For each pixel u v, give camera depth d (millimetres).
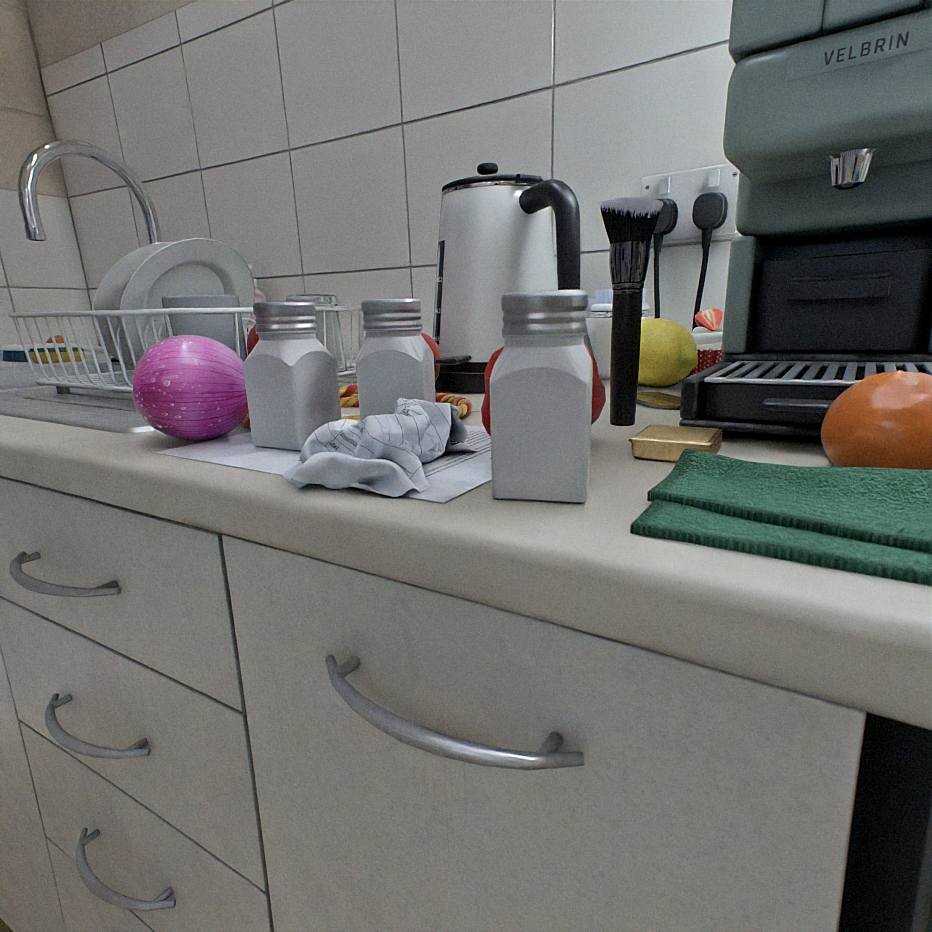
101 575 503
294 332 387
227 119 1112
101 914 692
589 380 264
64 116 1374
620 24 731
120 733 557
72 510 503
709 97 699
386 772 361
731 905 256
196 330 641
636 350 435
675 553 220
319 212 1048
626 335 430
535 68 795
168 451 410
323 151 1012
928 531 218
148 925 628
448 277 650
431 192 921
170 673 479
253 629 402
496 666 295
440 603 305
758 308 479
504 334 277
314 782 405
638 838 273
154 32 1158
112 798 602
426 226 940
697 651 205
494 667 296
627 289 422
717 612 198
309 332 395
